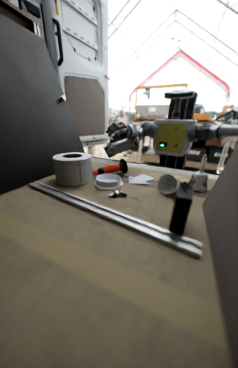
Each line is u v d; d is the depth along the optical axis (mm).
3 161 500
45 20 1096
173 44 12360
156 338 170
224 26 7520
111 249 288
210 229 327
